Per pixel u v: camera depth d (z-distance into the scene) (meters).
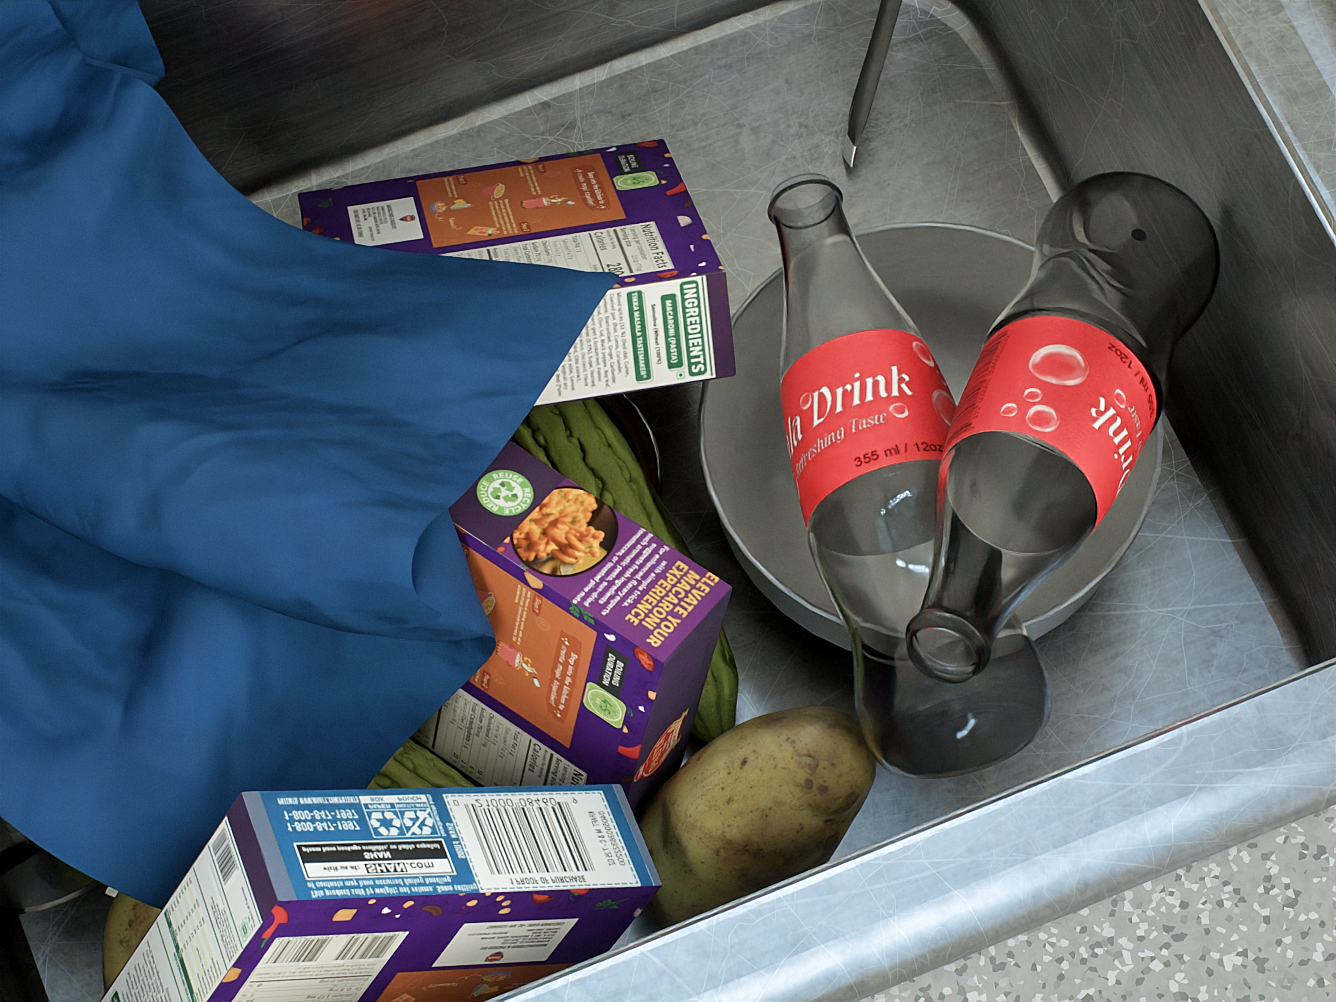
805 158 1.284
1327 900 0.995
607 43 1.291
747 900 0.995
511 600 1.089
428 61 1.256
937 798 1.187
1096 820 1.002
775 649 1.208
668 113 1.292
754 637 1.210
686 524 1.227
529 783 1.152
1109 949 0.989
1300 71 1.099
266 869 0.989
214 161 1.255
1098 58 1.207
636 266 1.151
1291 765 1.007
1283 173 1.096
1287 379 1.147
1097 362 1.086
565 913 1.049
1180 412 1.241
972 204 1.276
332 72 1.239
